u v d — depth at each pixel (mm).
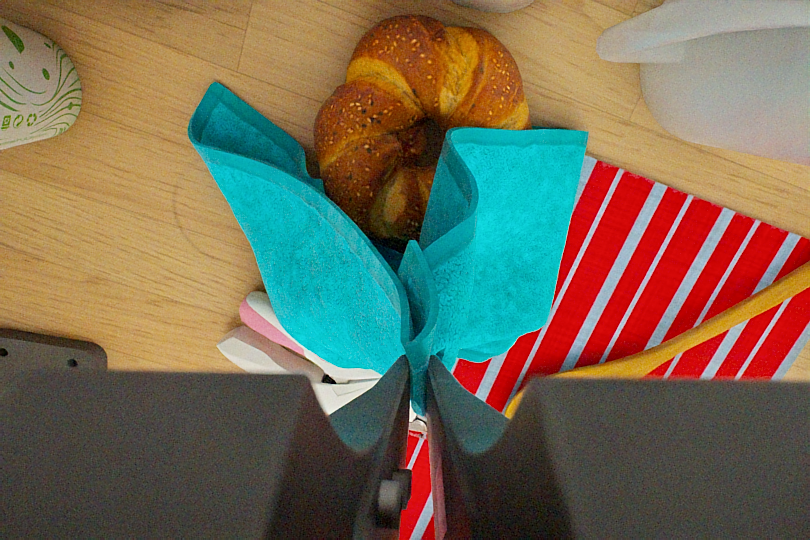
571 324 287
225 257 275
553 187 245
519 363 294
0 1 233
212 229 269
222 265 276
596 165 257
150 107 249
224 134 250
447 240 148
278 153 253
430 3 235
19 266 275
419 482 322
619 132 255
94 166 258
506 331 269
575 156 242
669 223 268
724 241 271
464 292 148
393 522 62
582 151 244
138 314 285
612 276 277
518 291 266
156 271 277
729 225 268
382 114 217
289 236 218
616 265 275
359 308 169
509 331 269
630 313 285
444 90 215
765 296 268
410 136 236
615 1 235
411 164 245
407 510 330
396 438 89
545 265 262
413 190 233
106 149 255
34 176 259
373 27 219
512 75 216
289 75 244
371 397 93
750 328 288
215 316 286
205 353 294
